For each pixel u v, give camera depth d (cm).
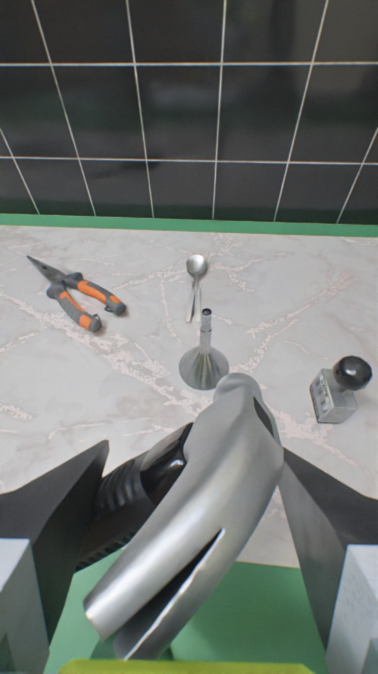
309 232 54.7
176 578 6.3
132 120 45.6
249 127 45.0
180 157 49.3
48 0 36.2
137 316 41.3
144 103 43.7
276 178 50.7
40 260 50.0
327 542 7.4
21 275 47.5
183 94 42.5
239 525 6.7
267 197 53.4
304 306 42.1
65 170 52.7
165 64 40.0
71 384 34.5
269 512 26.0
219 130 45.7
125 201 56.4
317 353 36.8
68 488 8.7
